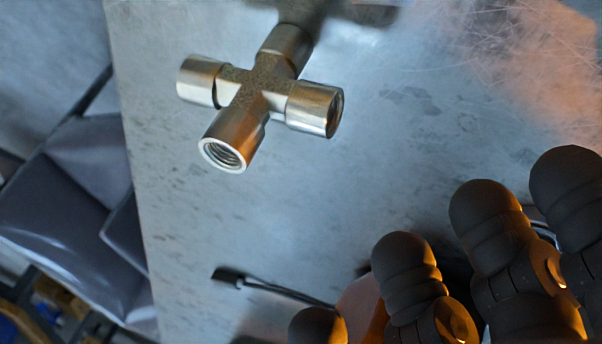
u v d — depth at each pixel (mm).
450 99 196
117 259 1906
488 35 169
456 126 205
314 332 114
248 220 342
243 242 373
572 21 154
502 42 169
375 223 284
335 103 187
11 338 2609
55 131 1880
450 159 221
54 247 1797
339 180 265
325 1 183
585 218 91
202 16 213
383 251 120
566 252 96
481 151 210
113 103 2306
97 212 1869
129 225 1337
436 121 207
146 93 273
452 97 194
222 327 573
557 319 98
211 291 490
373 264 123
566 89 173
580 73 166
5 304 2374
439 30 174
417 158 229
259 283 424
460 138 209
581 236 91
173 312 607
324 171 265
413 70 192
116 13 233
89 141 1690
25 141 3028
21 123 2855
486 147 207
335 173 262
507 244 108
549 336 96
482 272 111
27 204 1756
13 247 1772
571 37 158
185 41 229
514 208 113
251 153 176
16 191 1755
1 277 6904
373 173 250
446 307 115
